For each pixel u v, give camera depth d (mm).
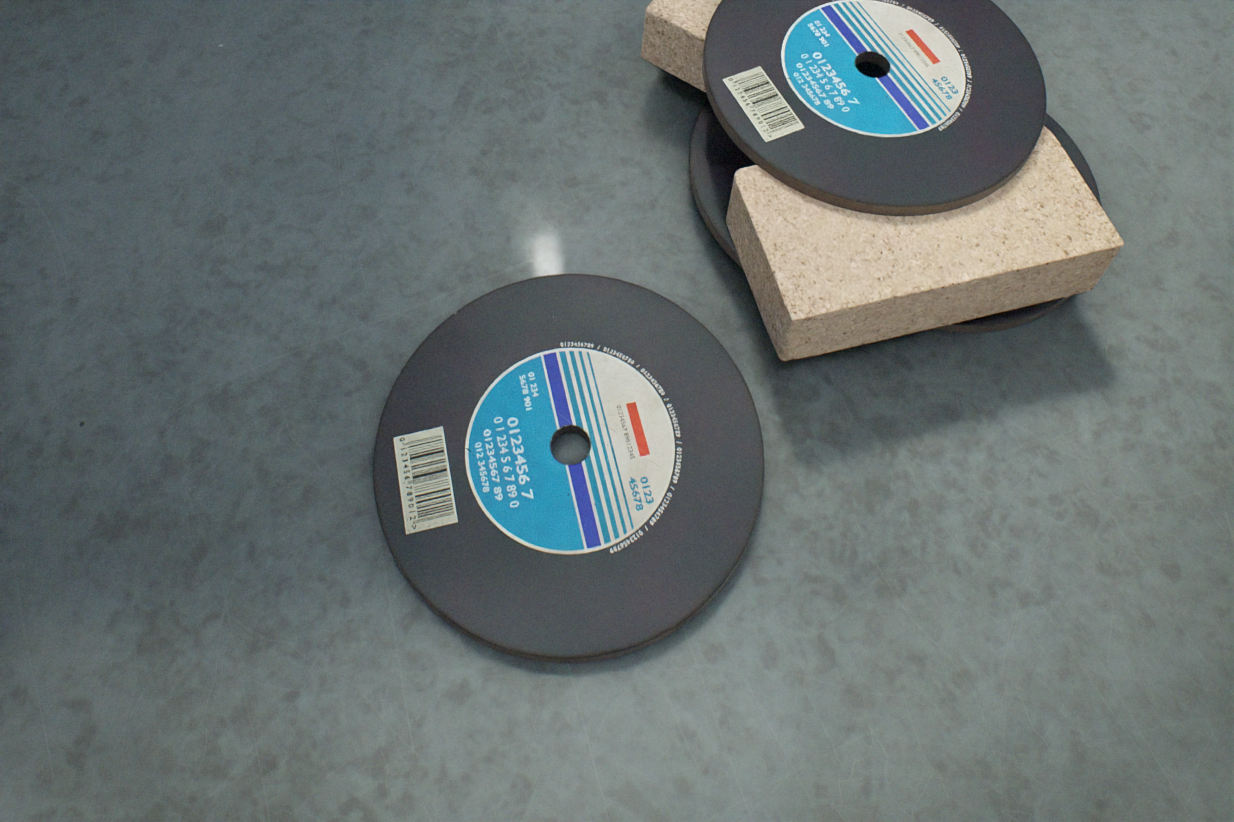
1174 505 372
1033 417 392
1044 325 416
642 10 515
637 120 471
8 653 325
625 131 467
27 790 303
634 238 433
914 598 350
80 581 341
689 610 339
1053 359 407
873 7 446
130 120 460
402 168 450
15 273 411
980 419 390
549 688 328
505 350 393
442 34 499
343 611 340
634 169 454
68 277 411
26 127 455
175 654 329
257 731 316
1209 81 500
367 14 505
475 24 504
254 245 423
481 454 368
